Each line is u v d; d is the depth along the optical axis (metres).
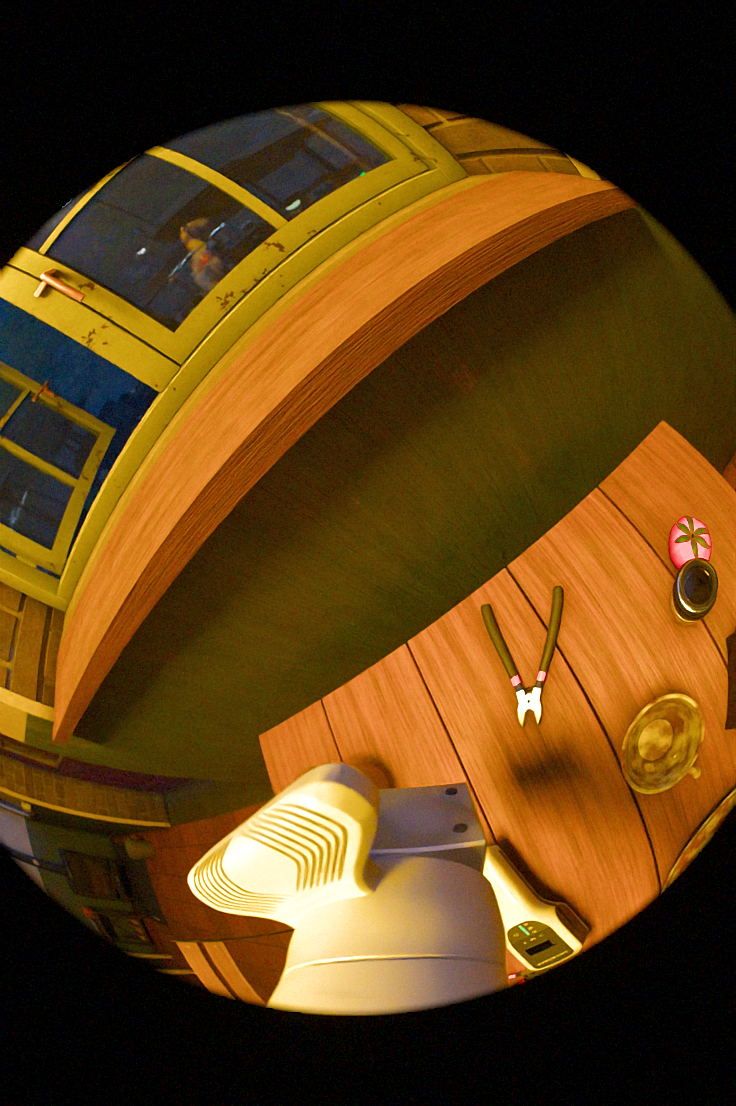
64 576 0.590
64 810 1.232
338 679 0.617
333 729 0.476
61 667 0.501
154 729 0.577
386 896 0.074
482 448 0.354
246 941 1.060
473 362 0.279
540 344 0.278
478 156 0.227
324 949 0.053
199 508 0.264
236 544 0.344
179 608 0.378
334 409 0.279
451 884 0.079
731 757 0.142
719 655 0.205
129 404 5.900
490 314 0.247
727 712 0.171
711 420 0.466
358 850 0.081
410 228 0.254
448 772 0.358
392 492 0.361
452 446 0.342
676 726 0.210
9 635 0.485
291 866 0.081
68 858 1.473
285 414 0.235
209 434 0.298
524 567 0.397
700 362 0.332
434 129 0.199
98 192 0.164
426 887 0.077
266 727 0.692
